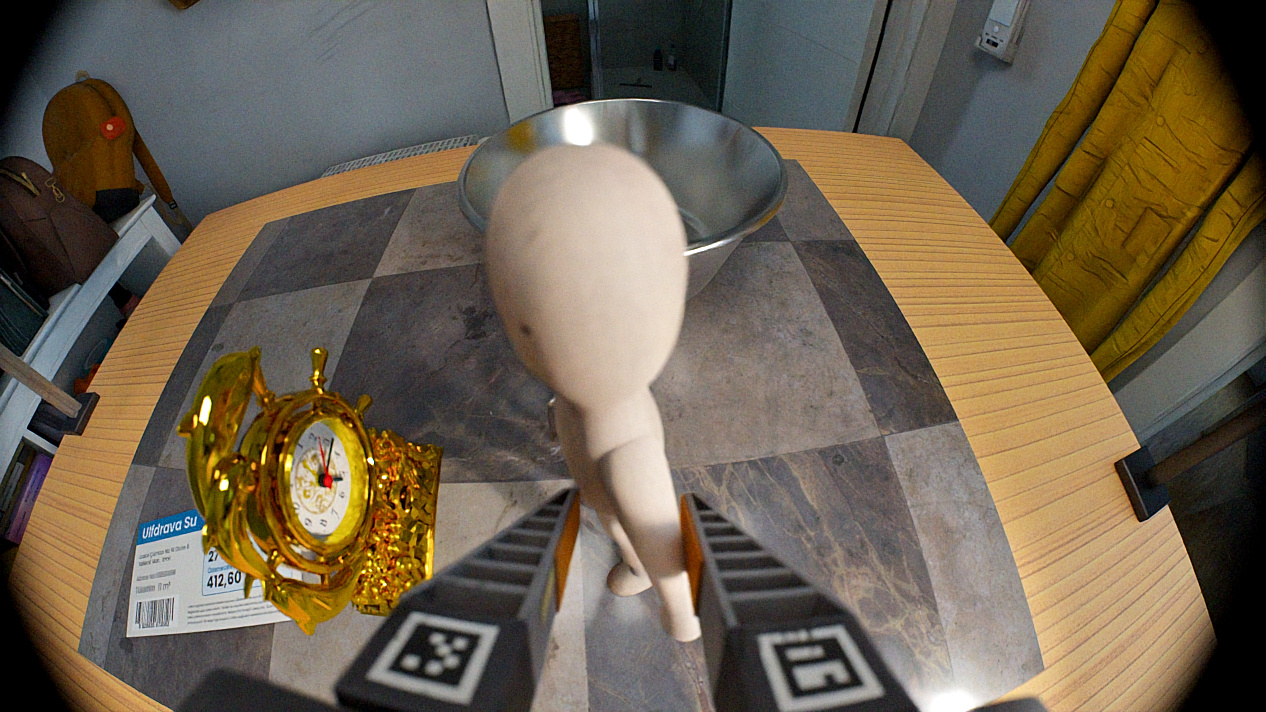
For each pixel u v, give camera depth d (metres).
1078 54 0.350
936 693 0.146
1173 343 0.296
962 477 0.224
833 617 0.057
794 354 0.293
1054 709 0.119
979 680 0.144
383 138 0.769
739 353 0.295
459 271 0.360
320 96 0.655
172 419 0.263
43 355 0.329
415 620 0.054
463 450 0.254
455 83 0.706
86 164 0.412
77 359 0.523
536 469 0.246
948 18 0.592
